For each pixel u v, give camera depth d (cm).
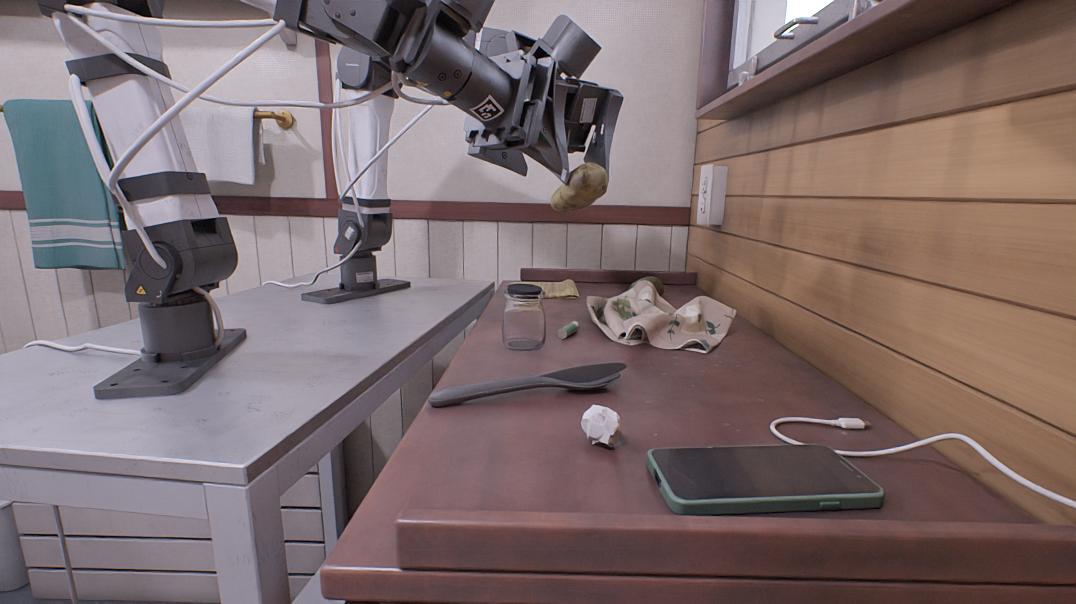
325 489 121.8
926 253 44.1
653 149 120.1
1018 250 35.3
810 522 27.3
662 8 113.6
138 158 48.4
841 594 27.3
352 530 30.3
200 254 50.3
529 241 125.0
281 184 122.4
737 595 27.4
